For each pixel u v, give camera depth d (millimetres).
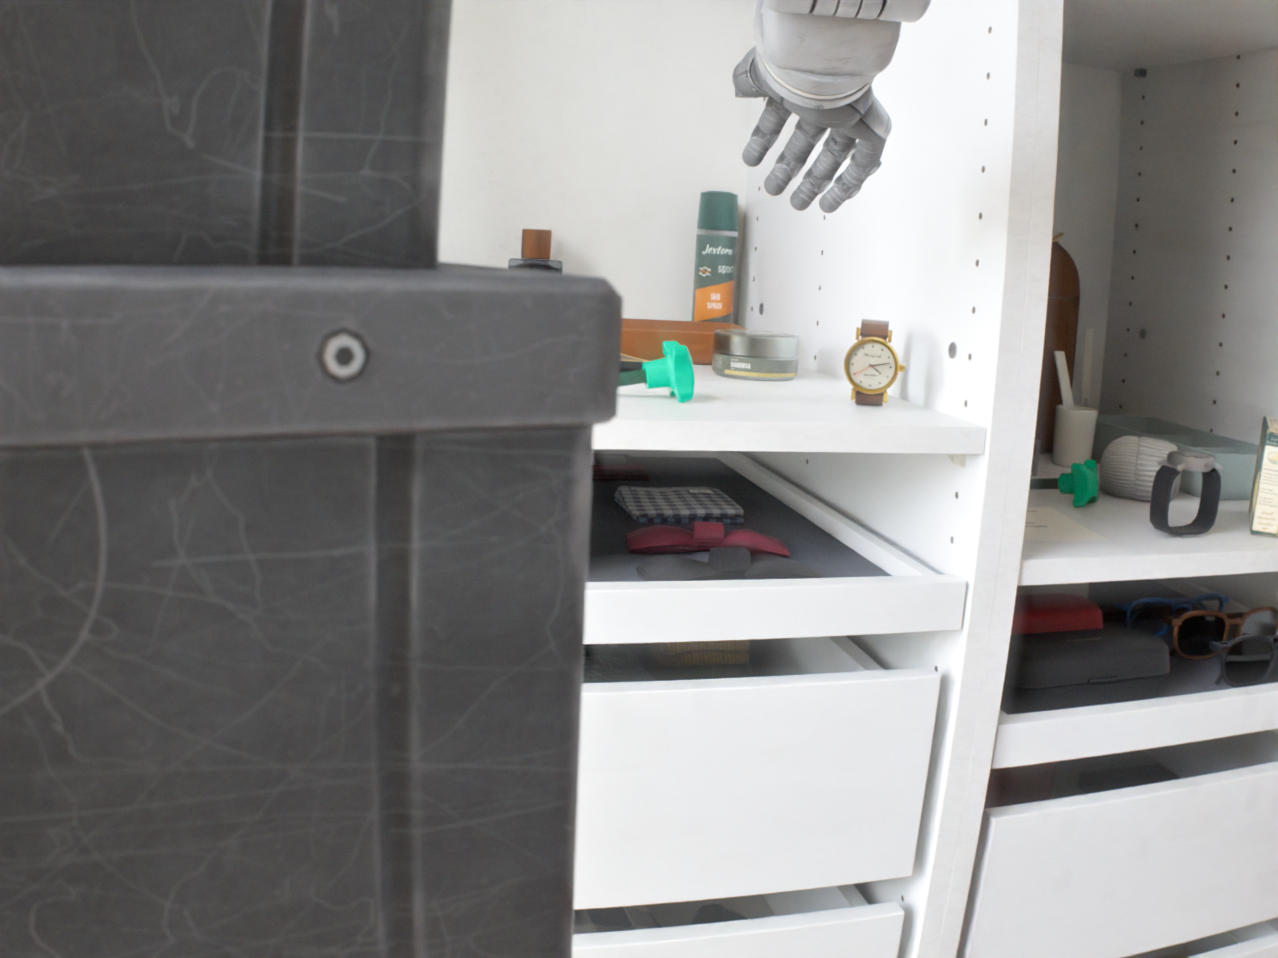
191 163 113
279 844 115
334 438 112
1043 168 720
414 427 114
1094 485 955
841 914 799
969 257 770
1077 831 828
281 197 120
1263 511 868
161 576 105
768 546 849
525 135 1188
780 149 1144
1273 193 1085
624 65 1199
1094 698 857
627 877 742
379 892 123
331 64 119
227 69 114
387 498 117
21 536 97
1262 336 1110
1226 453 1107
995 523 755
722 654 984
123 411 99
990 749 788
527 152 1192
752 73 576
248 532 109
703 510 943
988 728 784
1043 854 824
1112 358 1381
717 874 757
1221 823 869
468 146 1177
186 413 102
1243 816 874
